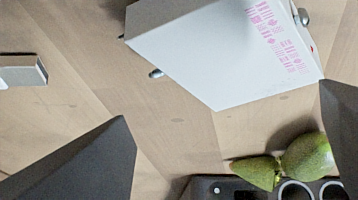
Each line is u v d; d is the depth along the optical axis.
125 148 0.077
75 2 0.093
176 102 0.143
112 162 0.069
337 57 0.117
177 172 0.229
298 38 0.088
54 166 0.055
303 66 0.099
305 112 0.154
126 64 0.119
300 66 0.099
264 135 0.176
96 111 0.149
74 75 0.124
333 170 0.233
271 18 0.081
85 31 0.103
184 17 0.080
